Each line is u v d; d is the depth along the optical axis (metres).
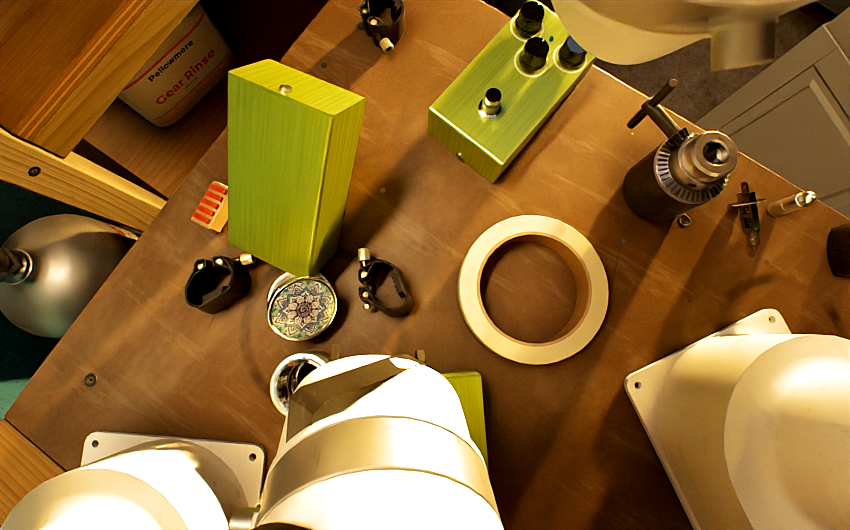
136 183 0.983
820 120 0.860
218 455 0.304
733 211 0.337
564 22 0.125
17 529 0.231
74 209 1.076
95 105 0.382
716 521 0.267
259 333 0.324
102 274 0.606
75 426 0.313
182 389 0.317
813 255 0.331
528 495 0.303
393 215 0.339
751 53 0.072
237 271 0.311
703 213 0.337
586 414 0.312
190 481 0.260
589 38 0.117
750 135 1.027
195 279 0.309
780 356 0.245
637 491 0.303
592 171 0.344
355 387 0.155
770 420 0.234
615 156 0.346
